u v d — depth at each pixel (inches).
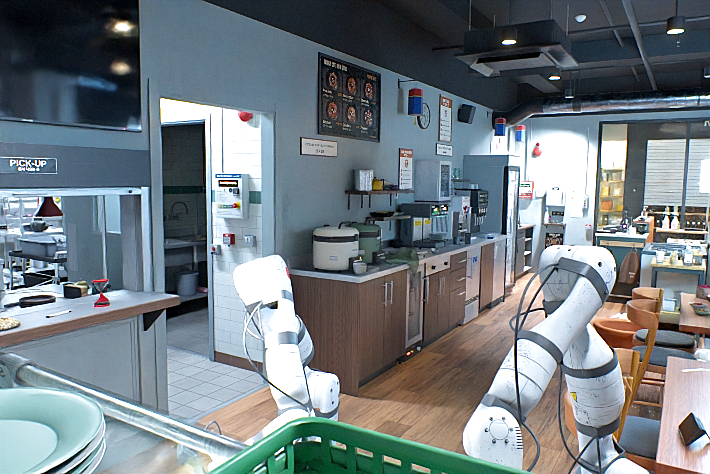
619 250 279.86
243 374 174.57
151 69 120.57
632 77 333.28
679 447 68.92
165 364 128.67
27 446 13.66
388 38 212.06
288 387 40.31
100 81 106.75
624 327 196.30
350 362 157.42
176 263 241.89
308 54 169.10
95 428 13.63
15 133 96.87
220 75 138.33
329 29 177.83
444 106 263.23
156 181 123.22
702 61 292.62
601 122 345.98
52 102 98.91
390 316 172.08
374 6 201.42
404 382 169.25
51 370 105.34
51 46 98.02
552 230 366.27
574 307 32.10
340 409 148.79
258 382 167.87
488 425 28.38
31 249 202.43
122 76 110.83
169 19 123.77
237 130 172.06
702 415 78.52
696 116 317.26
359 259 163.86
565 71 298.41
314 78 172.57
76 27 101.78
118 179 112.08
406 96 228.47
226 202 172.56
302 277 164.13
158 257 125.04
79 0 101.90
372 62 202.77
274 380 40.81
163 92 123.27
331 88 180.49
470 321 243.66
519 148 373.36
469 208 263.36
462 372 178.56
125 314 106.28
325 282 159.76
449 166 244.19
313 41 170.86
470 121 277.29
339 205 189.75
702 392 87.24
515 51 185.36
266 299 43.60
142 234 118.75
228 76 140.73
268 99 154.57
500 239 268.48
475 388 164.82
